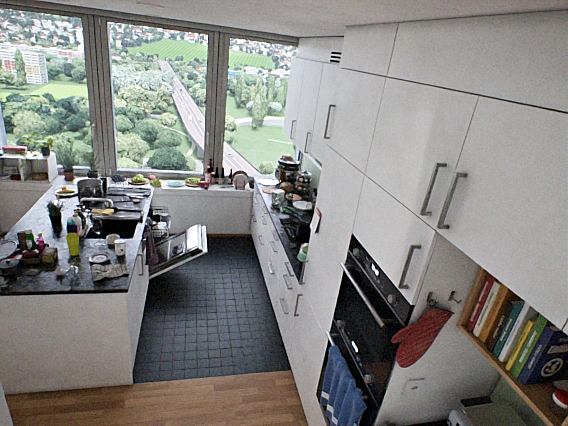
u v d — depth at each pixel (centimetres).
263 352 325.8
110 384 274.4
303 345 269.1
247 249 487.9
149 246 323.6
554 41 85.7
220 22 328.9
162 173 489.5
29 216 313.0
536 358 118.1
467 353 160.5
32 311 234.8
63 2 323.7
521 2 82.7
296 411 275.7
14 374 252.2
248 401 278.6
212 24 384.9
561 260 83.0
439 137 125.3
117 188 376.5
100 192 358.5
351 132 194.6
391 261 153.9
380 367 161.0
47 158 425.1
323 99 324.3
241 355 319.5
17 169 444.3
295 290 291.9
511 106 96.9
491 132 103.4
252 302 387.9
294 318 293.2
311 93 356.9
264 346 332.5
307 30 281.8
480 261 106.6
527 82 92.7
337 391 185.1
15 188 424.5
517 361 124.6
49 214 306.1
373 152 170.8
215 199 487.0
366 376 169.4
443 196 122.8
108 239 286.6
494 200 102.0
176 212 482.8
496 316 134.8
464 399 162.6
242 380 295.5
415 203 138.1
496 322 136.3
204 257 456.8
